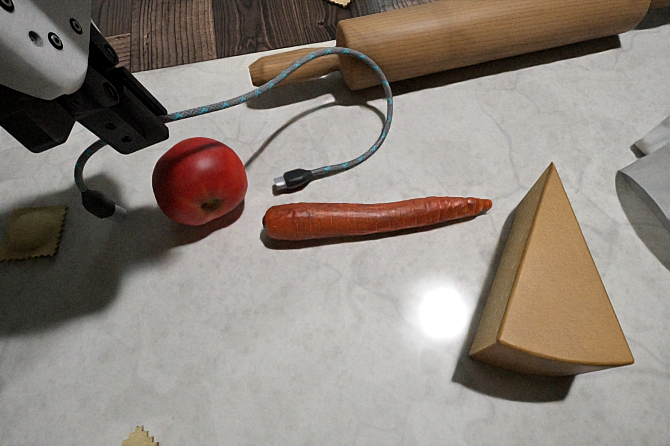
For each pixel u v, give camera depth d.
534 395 0.262
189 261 0.308
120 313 0.293
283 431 0.258
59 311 0.295
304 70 0.340
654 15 0.401
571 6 0.340
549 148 0.340
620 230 0.308
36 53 0.141
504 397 0.262
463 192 0.325
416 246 0.307
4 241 0.315
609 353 0.213
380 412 0.261
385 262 0.303
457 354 0.274
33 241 0.310
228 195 0.288
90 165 0.347
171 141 0.355
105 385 0.273
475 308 0.287
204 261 0.308
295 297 0.294
